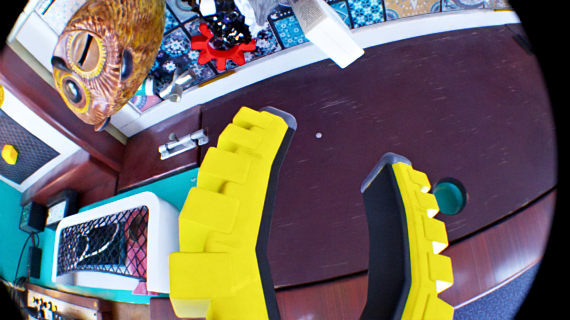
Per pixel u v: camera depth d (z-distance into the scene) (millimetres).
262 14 157
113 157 393
